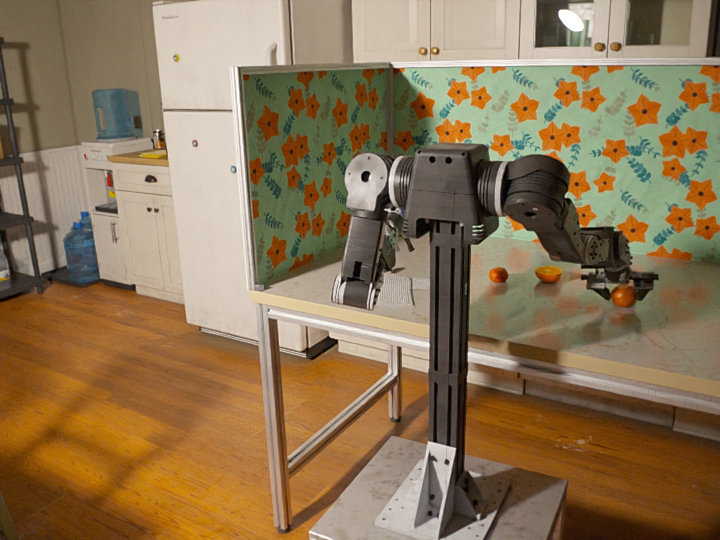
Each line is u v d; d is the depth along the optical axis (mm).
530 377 2659
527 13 2546
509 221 2171
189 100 2980
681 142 1833
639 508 2055
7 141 4270
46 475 2306
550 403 2714
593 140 1958
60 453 2441
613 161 1945
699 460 2288
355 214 1230
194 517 2078
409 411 2687
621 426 2524
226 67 2813
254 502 2147
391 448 1605
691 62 1746
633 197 1944
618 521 2001
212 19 2780
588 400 2656
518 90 2034
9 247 4383
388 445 1618
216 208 3080
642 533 1944
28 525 2046
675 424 2476
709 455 2314
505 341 1402
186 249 3270
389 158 1236
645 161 1898
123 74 4279
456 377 1251
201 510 2112
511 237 2183
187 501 2157
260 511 2102
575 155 1999
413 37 2830
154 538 1985
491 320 1510
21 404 2810
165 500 2164
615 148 1932
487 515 1340
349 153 2103
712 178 1816
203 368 3118
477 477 1466
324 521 1352
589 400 2654
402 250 2085
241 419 2659
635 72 1844
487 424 2573
